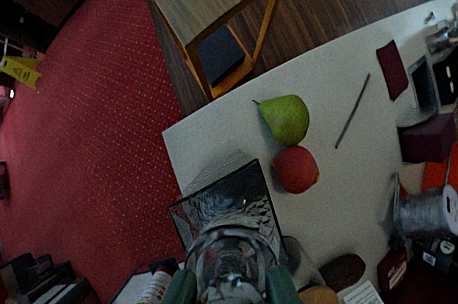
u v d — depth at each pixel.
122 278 1.348
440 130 0.133
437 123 0.151
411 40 0.231
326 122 0.283
